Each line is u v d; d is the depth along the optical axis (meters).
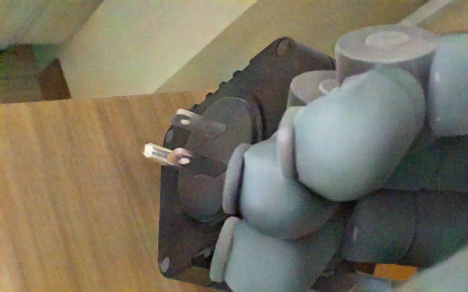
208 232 0.220
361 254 0.143
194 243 0.224
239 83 0.230
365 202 0.139
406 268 0.276
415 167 0.126
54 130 0.238
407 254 0.144
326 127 0.095
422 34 0.113
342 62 0.111
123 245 0.235
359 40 0.113
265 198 0.109
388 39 0.112
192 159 0.211
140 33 1.171
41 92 1.380
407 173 0.127
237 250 0.125
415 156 0.125
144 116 0.263
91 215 0.233
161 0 1.126
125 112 0.258
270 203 0.109
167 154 0.222
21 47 1.396
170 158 0.211
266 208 0.109
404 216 0.140
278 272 0.122
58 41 1.300
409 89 0.104
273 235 0.113
